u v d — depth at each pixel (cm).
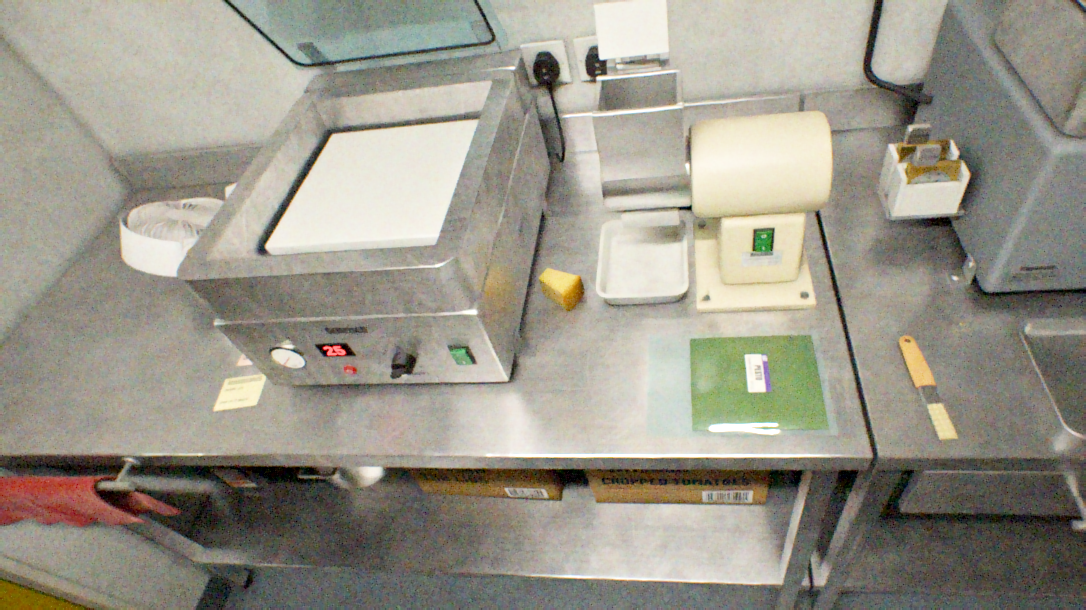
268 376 94.9
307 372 93.0
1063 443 73.4
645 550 136.9
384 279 74.7
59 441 99.0
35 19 116.7
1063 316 84.6
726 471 127.2
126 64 122.5
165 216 112.8
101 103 130.3
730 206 82.8
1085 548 123.4
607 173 82.6
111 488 93.9
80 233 133.3
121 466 140.4
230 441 93.5
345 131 109.2
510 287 92.8
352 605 162.7
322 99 104.6
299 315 81.9
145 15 114.2
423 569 142.1
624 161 80.9
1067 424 72.8
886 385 82.1
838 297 94.0
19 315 120.8
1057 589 119.6
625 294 95.5
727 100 116.2
